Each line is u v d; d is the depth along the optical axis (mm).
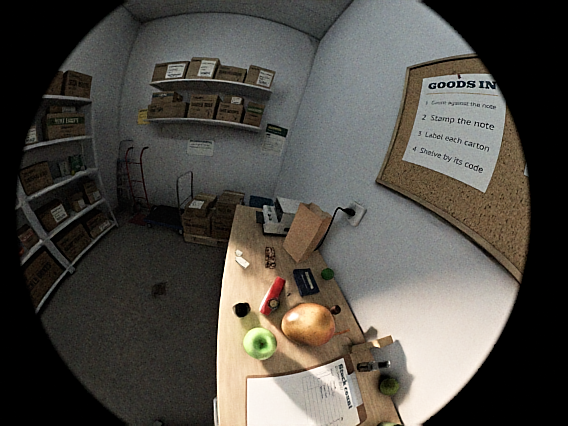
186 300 734
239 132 1305
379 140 307
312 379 113
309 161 877
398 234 240
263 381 107
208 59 536
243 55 703
